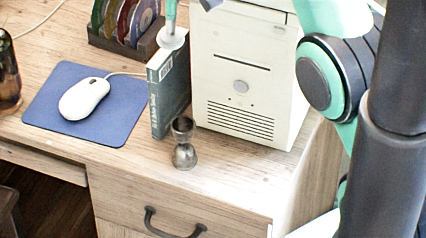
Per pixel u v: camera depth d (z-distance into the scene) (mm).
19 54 1708
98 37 1696
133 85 1644
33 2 1811
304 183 1714
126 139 1556
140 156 1533
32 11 1793
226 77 1444
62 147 1549
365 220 583
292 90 1408
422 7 446
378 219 576
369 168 546
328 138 1848
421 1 442
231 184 1491
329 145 1894
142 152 1540
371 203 567
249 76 1422
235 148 1544
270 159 1527
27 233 2332
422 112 503
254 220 1489
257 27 1338
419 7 446
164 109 1515
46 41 1732
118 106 1608
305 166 1663
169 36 1390
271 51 1362
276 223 1541
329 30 872
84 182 1650
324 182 1997
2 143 1685
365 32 873
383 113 513
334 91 866
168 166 1518
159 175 1505
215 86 1471
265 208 1457
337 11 867
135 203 1600
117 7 1673
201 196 1482
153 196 1559
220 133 1568
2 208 1821
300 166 1543
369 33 873
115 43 1684
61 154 1562
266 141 1522
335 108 879
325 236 1033
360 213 582
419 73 479
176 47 1398
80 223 2353
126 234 1692
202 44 1410
